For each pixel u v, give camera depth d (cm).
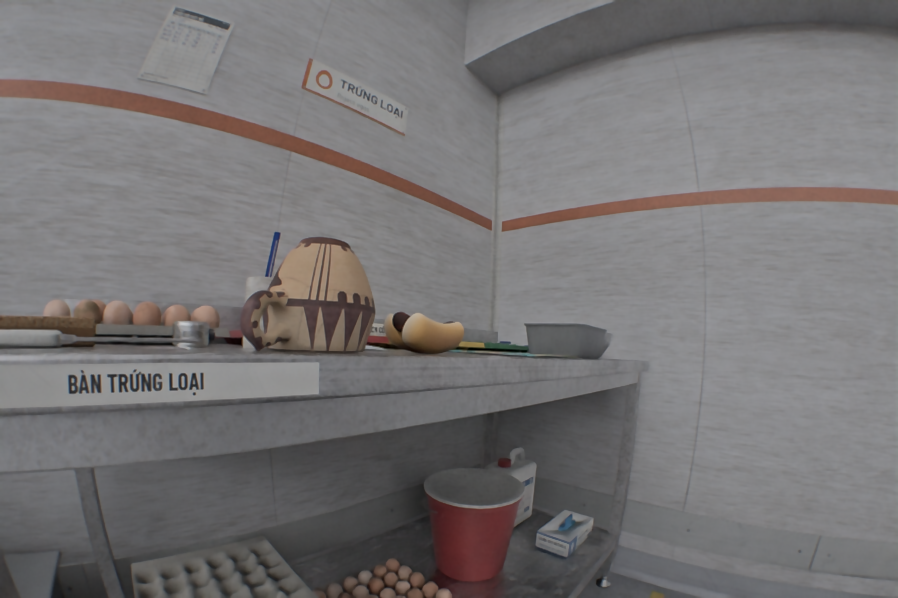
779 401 89.6
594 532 117.1
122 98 48.8
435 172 133.7
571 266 141.7
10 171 31.6
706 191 102.6
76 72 36.4
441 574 92.1
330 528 108.1
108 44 39.7
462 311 152.5
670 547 112.7
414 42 116.1
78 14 28.2
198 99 64.4
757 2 61.3
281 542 94.5
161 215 64.8
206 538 77.4
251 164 80.3
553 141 143.6
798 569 78.5
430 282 136.9
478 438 167.5
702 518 105.1
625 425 113.7
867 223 63.5
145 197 60.7
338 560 94.1
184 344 33.5
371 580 78.1
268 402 23.1
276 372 23.1
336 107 96.7
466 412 42.6
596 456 135.2
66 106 38.0
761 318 93.5
